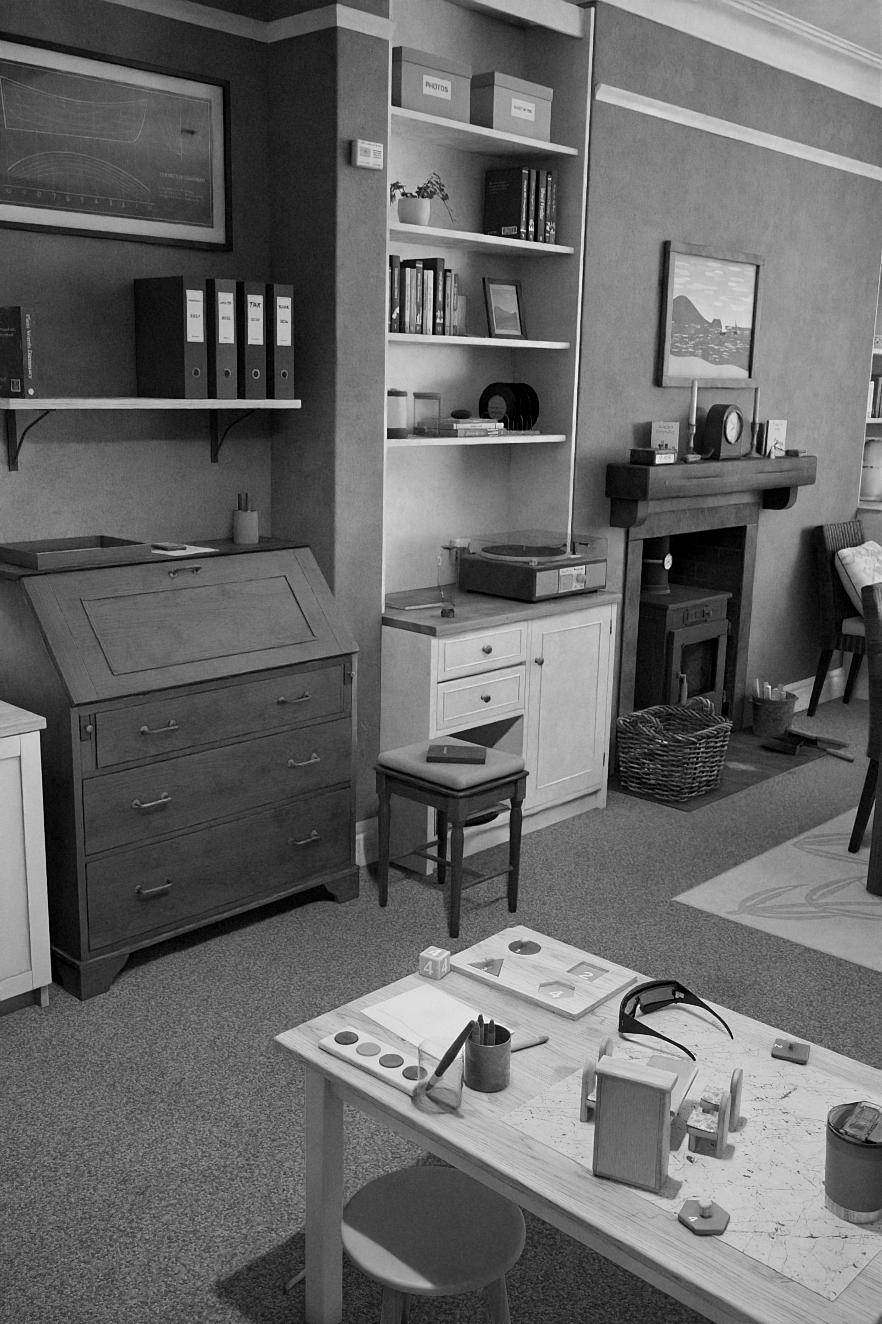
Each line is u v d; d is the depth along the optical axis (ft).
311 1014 10.136
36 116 10.369
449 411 14.482
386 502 13.997
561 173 14.281
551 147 13.750
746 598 18.133
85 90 10.639
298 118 11.766
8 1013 10.032
